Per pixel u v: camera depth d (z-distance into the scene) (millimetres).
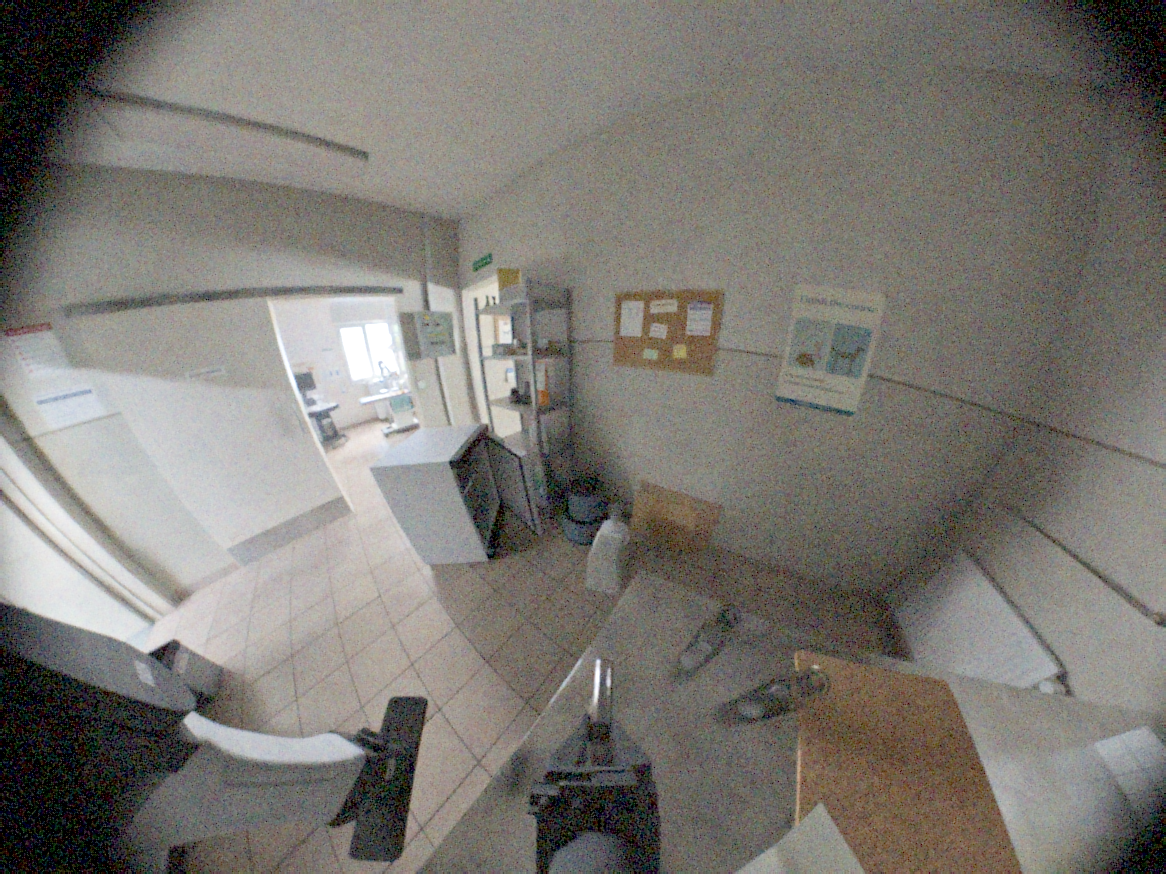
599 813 59
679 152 729
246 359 656
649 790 70
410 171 852
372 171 725
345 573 1017
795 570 1265
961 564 527
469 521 1186
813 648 301
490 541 1425
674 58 389
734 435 1204
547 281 1427
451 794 337
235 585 587
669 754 191
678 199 850
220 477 596
